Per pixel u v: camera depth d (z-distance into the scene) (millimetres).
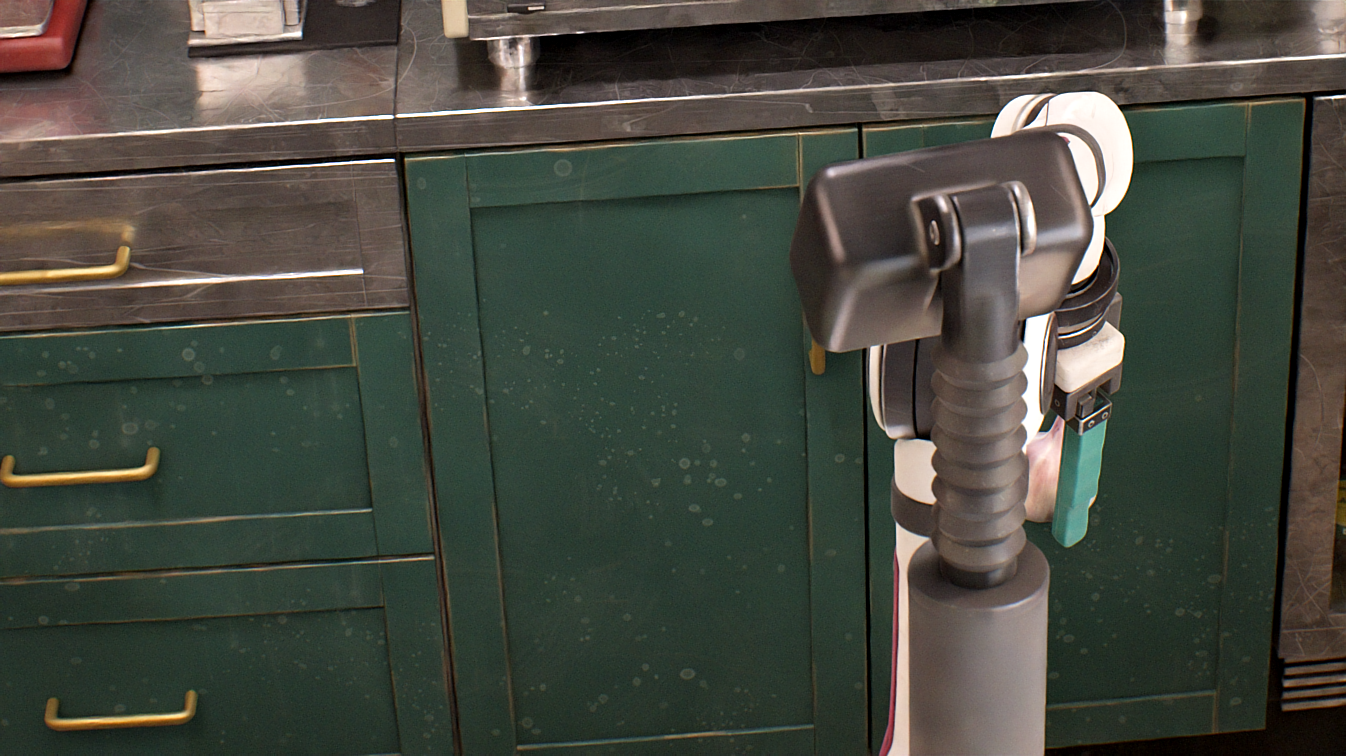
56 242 2740
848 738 3043
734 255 2796
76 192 2714
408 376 2821
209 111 2724
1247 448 2926
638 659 2987
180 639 2939
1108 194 1458
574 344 2825
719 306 2818
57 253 2745
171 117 2716
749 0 2702
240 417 2833
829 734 3039
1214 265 2839
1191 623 3019
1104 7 2852
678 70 2765
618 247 2783
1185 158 2781
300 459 2858
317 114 2711
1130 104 2768
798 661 3002
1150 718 3062
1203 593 3004
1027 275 1074
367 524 2889
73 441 2832
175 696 2968
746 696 3017
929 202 1038
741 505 2916
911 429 1186
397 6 2897
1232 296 2855
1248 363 2883
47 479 2794
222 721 2985
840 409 2871
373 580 2918
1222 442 2927
